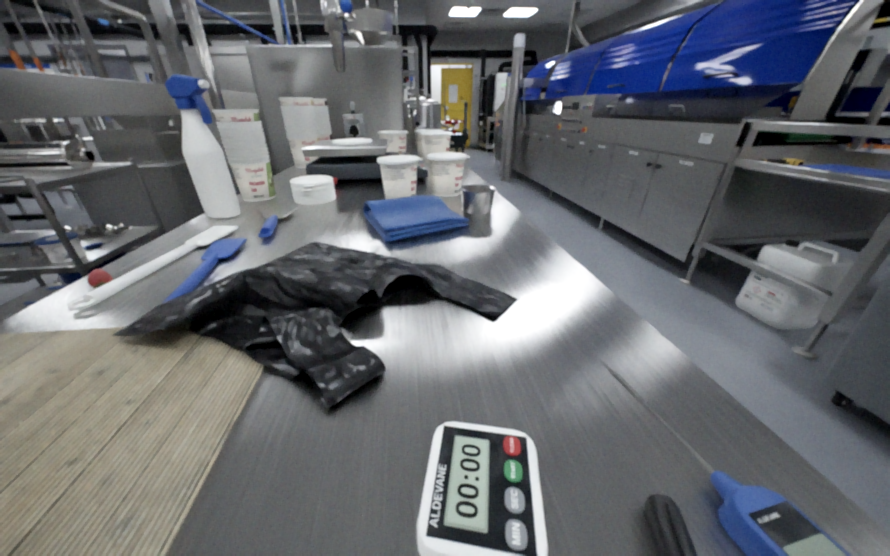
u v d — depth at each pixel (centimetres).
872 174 152.0
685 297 205.1
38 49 559.7
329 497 20.0
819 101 173.3
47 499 19.8
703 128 197.5
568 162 361.7
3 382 28.4
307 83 155.9
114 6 139.1
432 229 60.5
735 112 182.0
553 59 494.3
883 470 107.4
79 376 29.0
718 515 18.9
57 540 17.9
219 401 26.3
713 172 192.6
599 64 350.8
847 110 211.9
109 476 21.0
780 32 182.7
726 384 141.1
